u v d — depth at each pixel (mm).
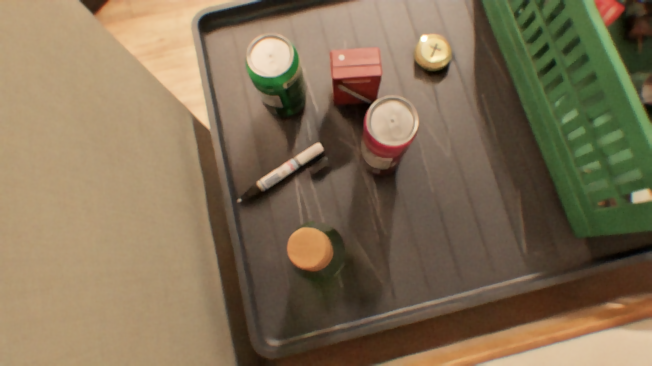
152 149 434
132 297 322
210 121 532
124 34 1592
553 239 515
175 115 538
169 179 461
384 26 586
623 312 438
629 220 406
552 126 492
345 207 529
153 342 337
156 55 1570
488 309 647
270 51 448
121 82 399
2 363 193
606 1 471
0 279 204
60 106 289
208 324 471
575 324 439
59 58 303
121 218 335
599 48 385
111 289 296
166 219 425
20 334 207
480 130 549
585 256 511
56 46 303
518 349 423
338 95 526
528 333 450
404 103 410
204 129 667
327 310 500
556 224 520
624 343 376
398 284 506
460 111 556
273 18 592
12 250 216
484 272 508
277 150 547
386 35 582
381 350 559
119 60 407
